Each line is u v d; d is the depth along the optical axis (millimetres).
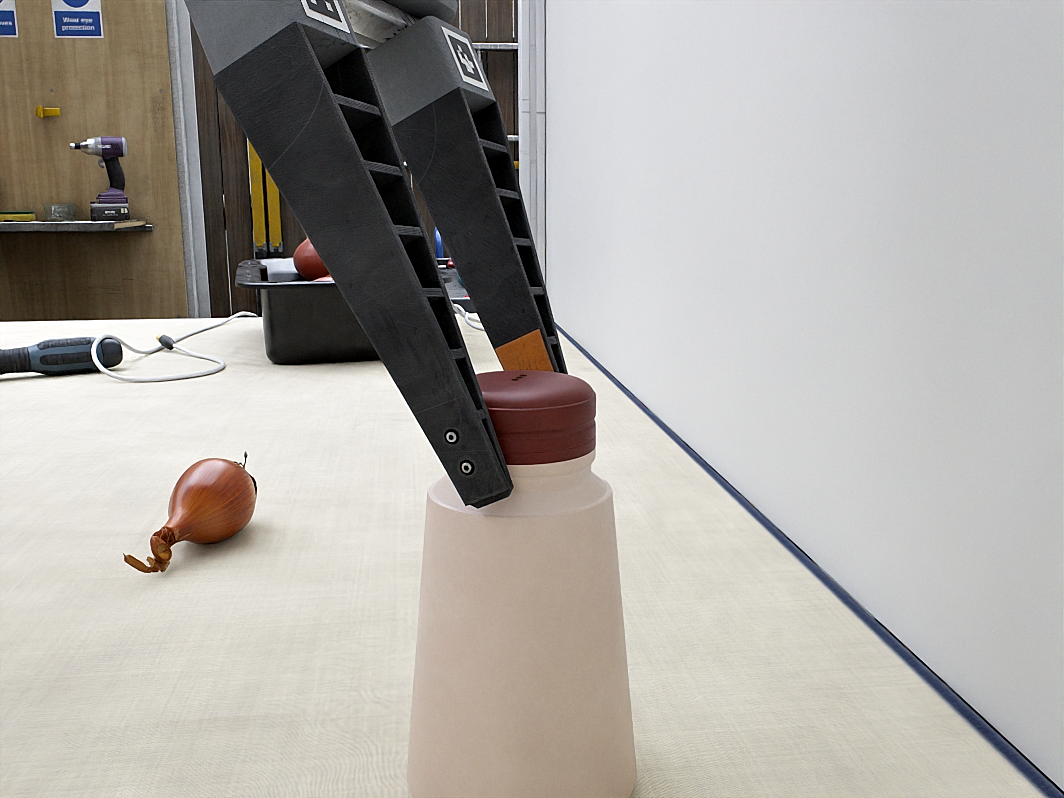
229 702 313
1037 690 274
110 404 746
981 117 293
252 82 215
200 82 3855
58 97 3232
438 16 296
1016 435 281
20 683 326
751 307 497
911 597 343
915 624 341
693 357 603
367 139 233
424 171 285
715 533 464
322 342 905
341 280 224
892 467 354
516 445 235
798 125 431
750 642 353
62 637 359
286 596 394
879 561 367
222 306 4036
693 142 590
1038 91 266
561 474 240
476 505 233
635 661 339
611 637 250
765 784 269
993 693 296
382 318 224
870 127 364
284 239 4003
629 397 765
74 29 3194
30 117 3237
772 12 457
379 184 230
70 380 840
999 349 288
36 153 3261
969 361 303
